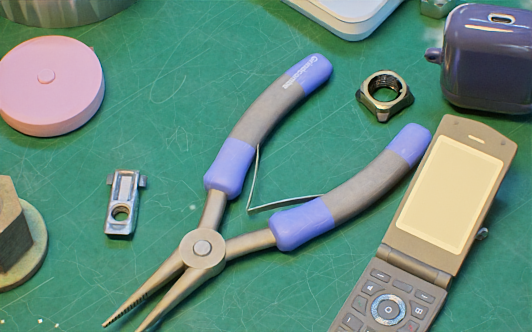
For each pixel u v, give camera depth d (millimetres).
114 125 673
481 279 620
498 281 619
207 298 622
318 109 672
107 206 642
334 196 632
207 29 701
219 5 709
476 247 629
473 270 623
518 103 648
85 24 706
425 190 624
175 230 641
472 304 614
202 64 690
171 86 683
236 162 644
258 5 707
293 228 624
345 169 654
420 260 617
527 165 650
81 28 705
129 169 659
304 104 674
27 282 630
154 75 687
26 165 663
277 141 664
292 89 665
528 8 698
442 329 608
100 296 625
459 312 612
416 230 620
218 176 639
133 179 649
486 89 645
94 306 622
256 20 702
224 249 622
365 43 692
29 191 655
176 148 664
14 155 667
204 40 697
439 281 609
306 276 625
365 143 661
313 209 629
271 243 626
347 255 630
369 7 679
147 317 608
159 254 634
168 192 652
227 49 694
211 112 674
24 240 626
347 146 660
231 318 616
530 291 616
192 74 687
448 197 621
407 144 645
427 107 670
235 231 639
